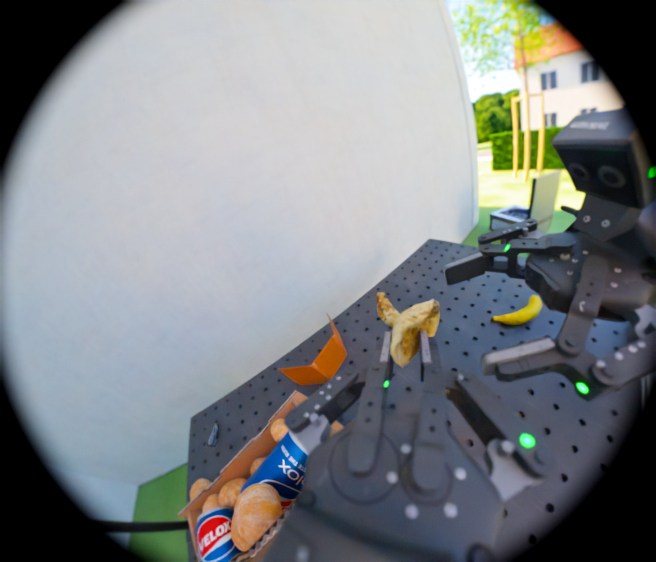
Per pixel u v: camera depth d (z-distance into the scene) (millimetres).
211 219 501
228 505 134
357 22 415
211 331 613
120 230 346
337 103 561
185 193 430
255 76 384
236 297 632
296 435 73
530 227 95
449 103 913
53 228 211
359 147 688
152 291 452
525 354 52
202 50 265
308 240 719
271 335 772
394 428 60
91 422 343
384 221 915
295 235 682
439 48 679
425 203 1074
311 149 590
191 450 286
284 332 805
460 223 1518
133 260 393
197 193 450
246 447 213
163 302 483
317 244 748
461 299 410
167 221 425
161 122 310
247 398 402
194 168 418
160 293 470
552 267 65
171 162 373
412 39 566
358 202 786
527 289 320
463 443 175
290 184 602
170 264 468
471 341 310
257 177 533
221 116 395
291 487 108
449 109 933
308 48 407
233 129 431
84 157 216
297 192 626
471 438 174
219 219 515
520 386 190
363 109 624
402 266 648
